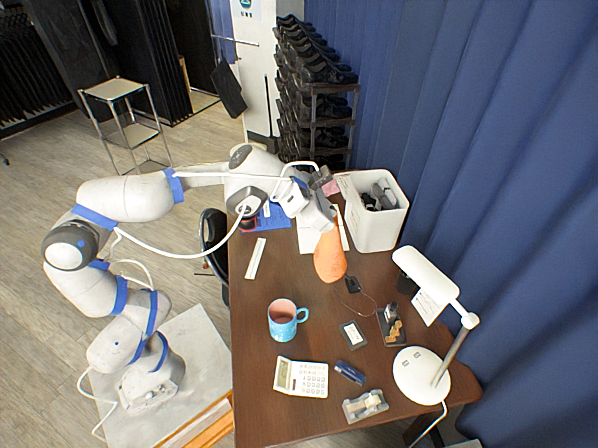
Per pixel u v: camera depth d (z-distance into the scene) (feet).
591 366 2.132
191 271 7.201
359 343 3.566
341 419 3.076
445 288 2.600
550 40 2.165
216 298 6.715
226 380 3.754
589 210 1.936
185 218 8.420
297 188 2.471
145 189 2.336
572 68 1.937
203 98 13.707
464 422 3.464
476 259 3.029
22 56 9.593
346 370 3.268
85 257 2.273
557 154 2.184
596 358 2.073
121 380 3.709
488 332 2.987
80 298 2.582
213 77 9.547
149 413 3.497
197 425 4.174
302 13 9.127
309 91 5.273
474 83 2.875
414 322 3.815
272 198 2.553
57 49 8.966
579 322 2.085
